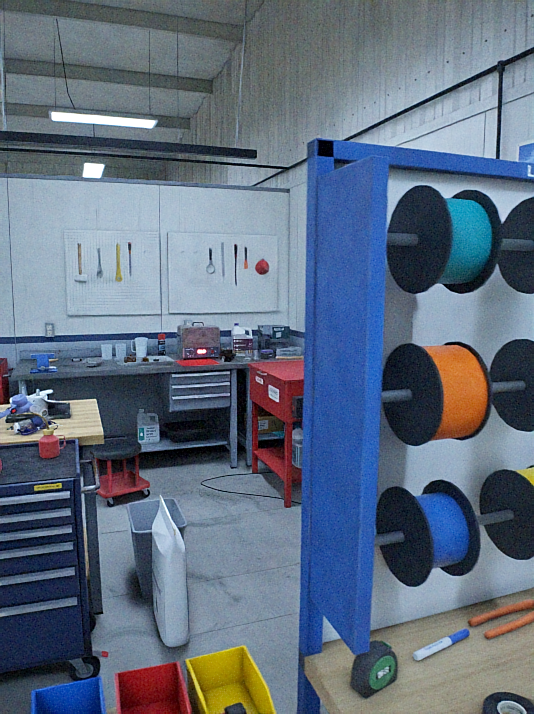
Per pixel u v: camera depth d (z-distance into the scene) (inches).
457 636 39.21
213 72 282.94
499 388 35.45
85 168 336.45
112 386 189.33
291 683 82.13
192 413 200.63
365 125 147.24
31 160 413.69
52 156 418.40
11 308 174.67
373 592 40.30
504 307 40.70
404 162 35.06
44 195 173.22
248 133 243.06
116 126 356.32
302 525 37.49
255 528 135.38
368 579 30.79
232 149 149.55
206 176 320.82
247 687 36.57
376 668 33.73
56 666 84.91
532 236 35.00
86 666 80.85
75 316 181.86
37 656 75.80
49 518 73.76
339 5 158.60
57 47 248.56
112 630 94.53
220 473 173.99
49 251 176.18
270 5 210.97
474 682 35.15
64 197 175.37
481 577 43.92
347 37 153.71
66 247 176.85
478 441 41.67
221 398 173.15
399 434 34.59
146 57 262.51
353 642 31.29
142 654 88.40
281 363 169.62
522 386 36.12
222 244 194.13
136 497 154.05
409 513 33.85
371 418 29.29
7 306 174.17
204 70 279.96
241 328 189.04
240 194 195.13
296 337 201.59
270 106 216.39
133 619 97.86
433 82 119.93
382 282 28.34
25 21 225.67
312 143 33.22
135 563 113.64
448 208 29.29
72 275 178.73
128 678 34.46
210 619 98.25
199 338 180.41
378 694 34.26
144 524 115.08
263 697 33.57
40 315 178.02
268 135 220.58
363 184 28.05
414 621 41.95
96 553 97.25
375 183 27.40
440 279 31.76
